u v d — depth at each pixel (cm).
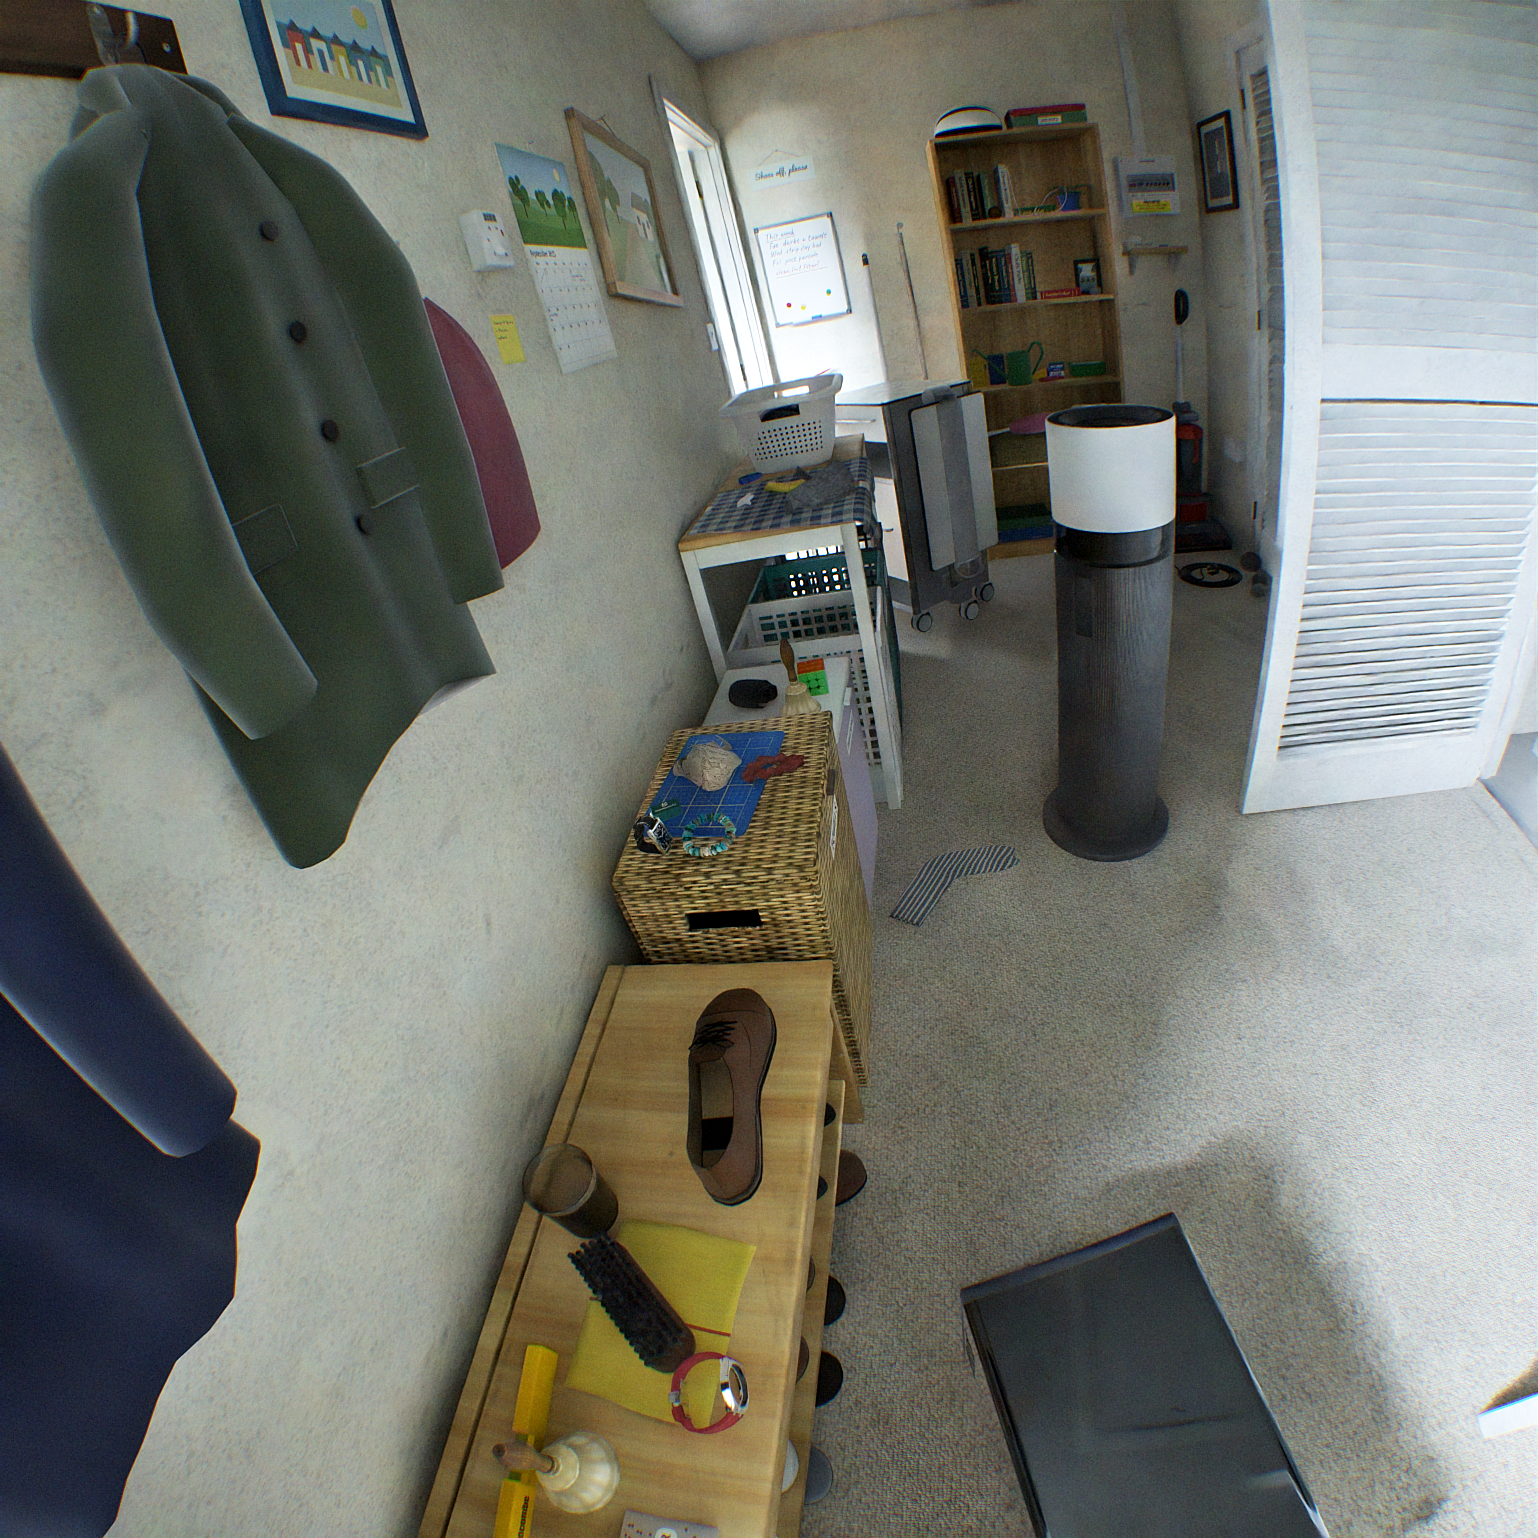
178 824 45.5
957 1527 67.5
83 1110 29.4
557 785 103.9
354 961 62.1
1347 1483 55.8
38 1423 19.3
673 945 109.7
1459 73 63.5
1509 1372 56.7
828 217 260.1
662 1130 82.7
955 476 236.3
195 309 37.9
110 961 30.4
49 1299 23.7
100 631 39.6
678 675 158.2
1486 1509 45.2
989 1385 57.6
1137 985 132.4
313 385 49.7
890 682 192.9
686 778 119.9
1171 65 197.9
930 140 217.7
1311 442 108.9
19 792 26.6
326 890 59.9
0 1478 16.2
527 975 90.6
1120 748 146.4
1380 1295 73.9
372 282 51.3
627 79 148.4
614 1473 50.6
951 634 268.1
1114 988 133.4
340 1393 47.1
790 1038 90.3
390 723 58.9
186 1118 33.5
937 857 174.3
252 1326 41.5
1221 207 210.4
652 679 143.4
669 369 168.7
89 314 27.7
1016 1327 61.0
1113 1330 58.0
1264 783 153.9
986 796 189.4
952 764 203.8
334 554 51.9
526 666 98.3
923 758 209.1
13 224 28.1
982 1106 120.8
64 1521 17.9
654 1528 45.6
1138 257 250.4
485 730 87.6
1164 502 117.2
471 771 84.0
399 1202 61.3
